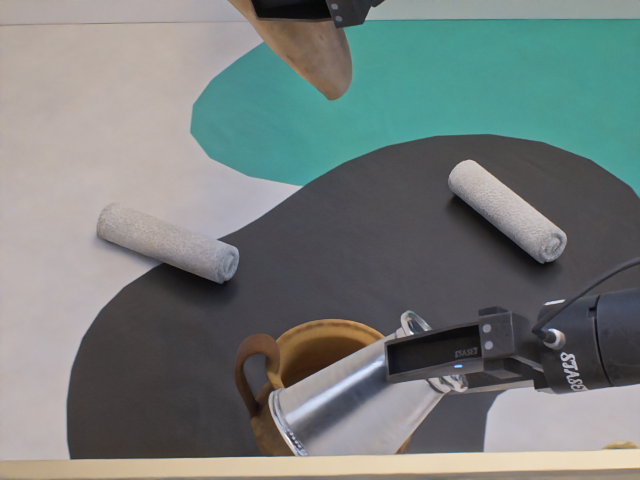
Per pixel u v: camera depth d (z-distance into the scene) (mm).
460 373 1027
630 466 368
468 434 1402
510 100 1778
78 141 1714
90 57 1834
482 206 1603
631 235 1606
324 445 1052
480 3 1887
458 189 1627
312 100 1774
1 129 1729
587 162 1695
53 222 1613
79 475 365
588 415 1420
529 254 1571
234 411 1420
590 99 1781
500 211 1586
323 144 1714
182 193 1649
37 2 1866
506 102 1775
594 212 1633
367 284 1548
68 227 1607
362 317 1513
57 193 1647
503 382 1083
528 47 1858
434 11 1892
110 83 1795
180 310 1517
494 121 1748
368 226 1613
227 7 1879
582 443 1395
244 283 1547
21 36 1865
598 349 1002
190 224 1612
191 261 1533
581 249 1589
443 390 1064
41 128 1731
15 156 1693
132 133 1725
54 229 1604
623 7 1896
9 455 1378
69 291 1536
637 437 1401
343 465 368
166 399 1430
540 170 1684
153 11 1879
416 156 1700
